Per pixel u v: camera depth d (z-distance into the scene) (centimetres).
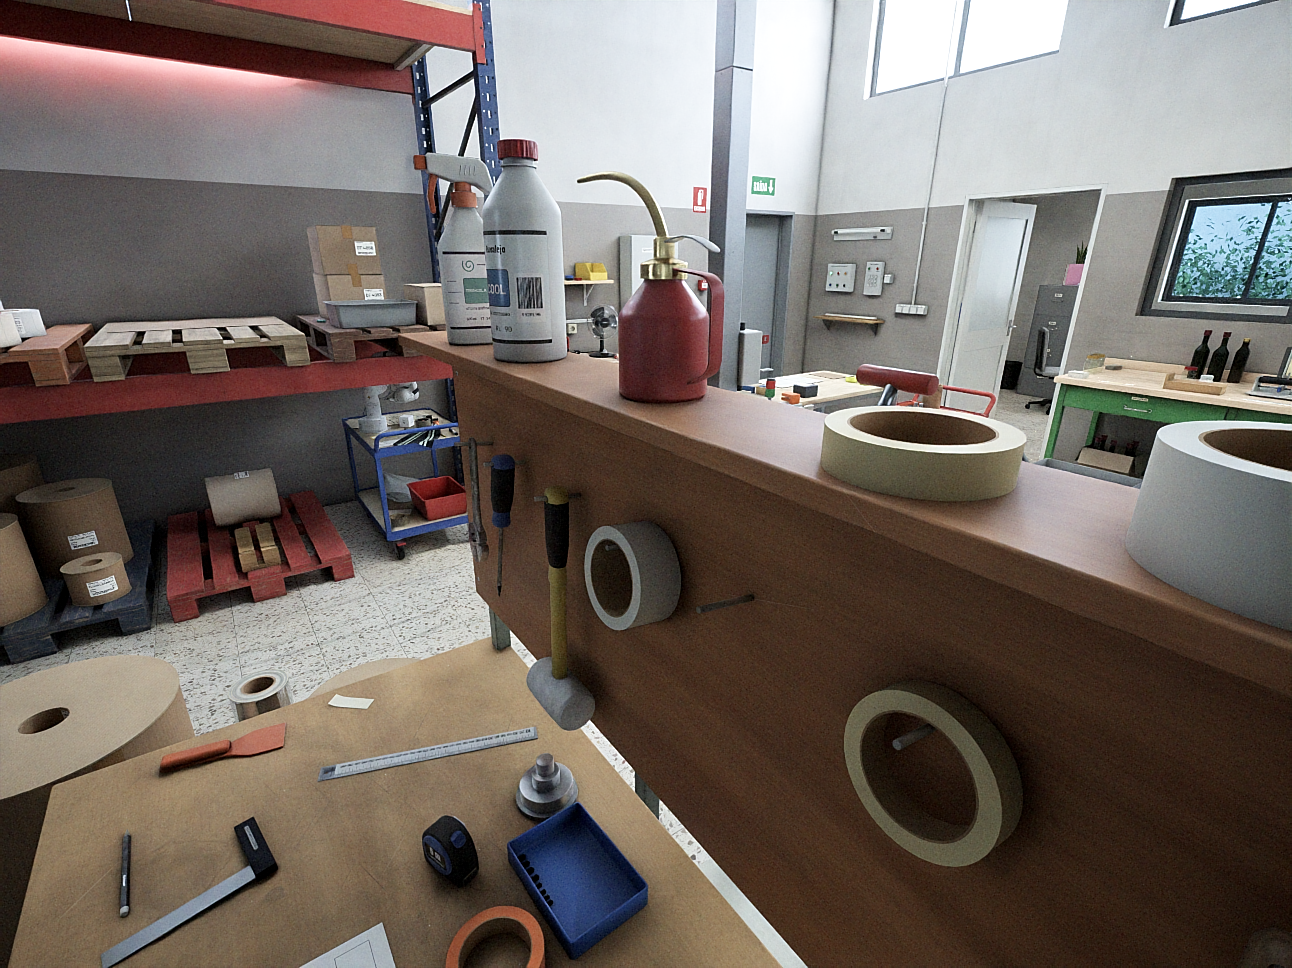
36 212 319.9
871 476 32.6
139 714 129.3
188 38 324.6
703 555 58.2
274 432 408.1
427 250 429.3
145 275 350.2
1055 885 36.4
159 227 347.8
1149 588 23.1
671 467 59.6
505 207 66.8
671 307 50.3
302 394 411.0
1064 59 434.5
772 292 642.7
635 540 59.8
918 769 42.8
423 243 426.6
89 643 283.7
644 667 72.0
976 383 589.7
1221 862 29.5
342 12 273.9
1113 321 440.8
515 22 420.2
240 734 102.9
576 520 79.0
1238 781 28.3
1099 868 34.1
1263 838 28.0
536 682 83.5
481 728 104.0
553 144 457.5
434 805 89.5
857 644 45.0
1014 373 817.1
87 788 92.6
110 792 91.9
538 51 433.6
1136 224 419.9
